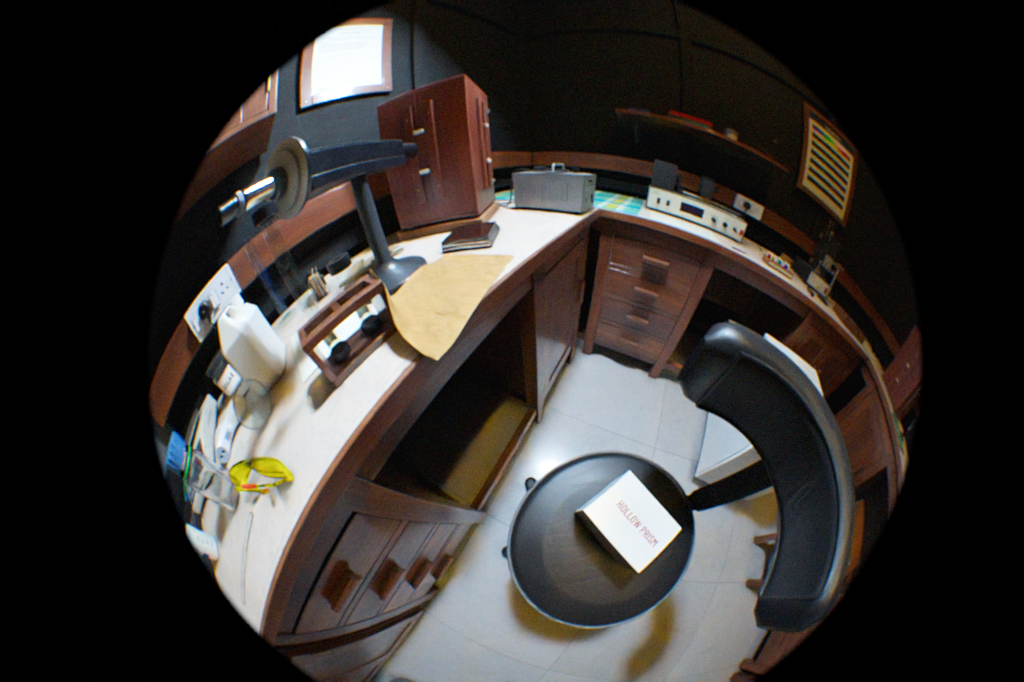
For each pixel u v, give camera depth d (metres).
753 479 0.201
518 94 0.695
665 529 0.220
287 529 0.080
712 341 0.190
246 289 0.224
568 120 0.820
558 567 0.260
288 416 0.166
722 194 0.697
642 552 0.204
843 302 0.434
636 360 1.309
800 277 0.565
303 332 0.160
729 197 0.682
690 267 0.701
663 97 0.464
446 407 1.133
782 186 0.423
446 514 0.444
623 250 0.804
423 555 0.382
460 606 0.495
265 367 0.174
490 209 0.582
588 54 0.370
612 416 1.077
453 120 0.292
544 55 0.436
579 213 0.599
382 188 0.466
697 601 0.394
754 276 0.553
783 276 0.478
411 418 0.277
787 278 0.476
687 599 0.420
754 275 0.550
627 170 0.894
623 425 1.040
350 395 0.192
